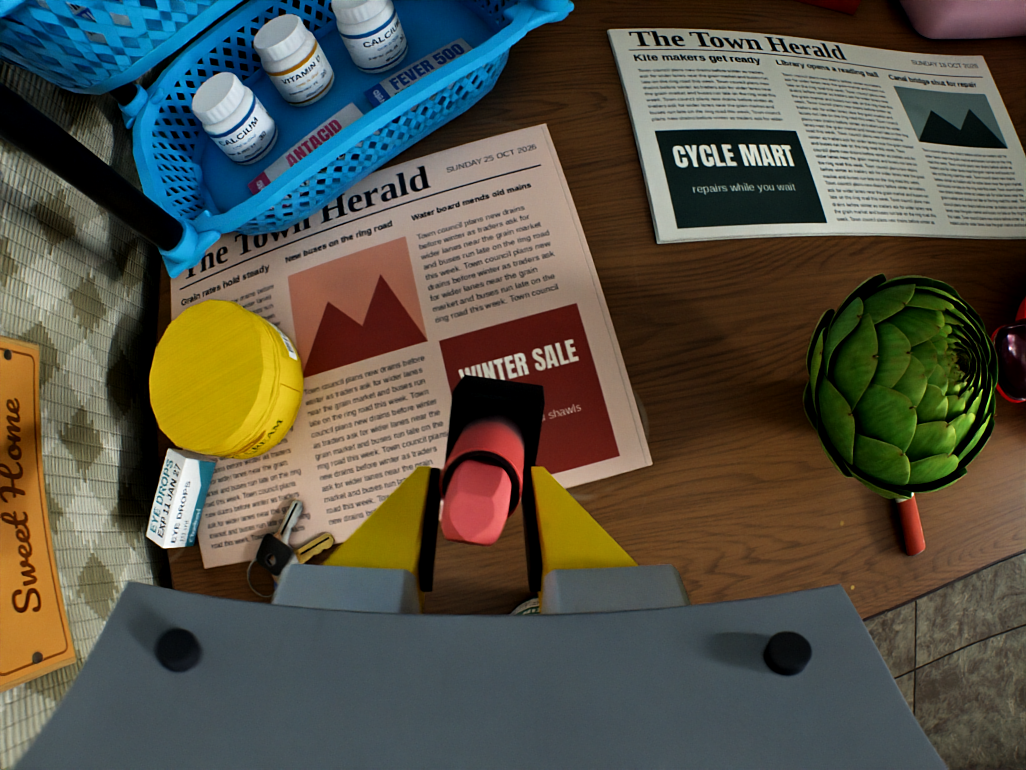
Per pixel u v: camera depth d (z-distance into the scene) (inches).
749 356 12.88
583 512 4.13
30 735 7.98
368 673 2.18
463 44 14.71
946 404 7.22
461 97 13.63
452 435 5.72
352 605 2.96
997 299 12.34
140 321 15.51
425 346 13.57
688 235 13.37
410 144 14.38
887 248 12.95
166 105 13.57
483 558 12.70
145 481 14.79
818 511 12.12
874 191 13.13
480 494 3.83
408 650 2.31
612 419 12.88
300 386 13.41
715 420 12.72
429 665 2.25
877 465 8.33
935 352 7.31
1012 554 11.16
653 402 12.92
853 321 8.46
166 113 13.64
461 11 15.24
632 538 12.47
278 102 15.28
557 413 13.02
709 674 2.19
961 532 11.48
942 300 7.75
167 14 6.48
